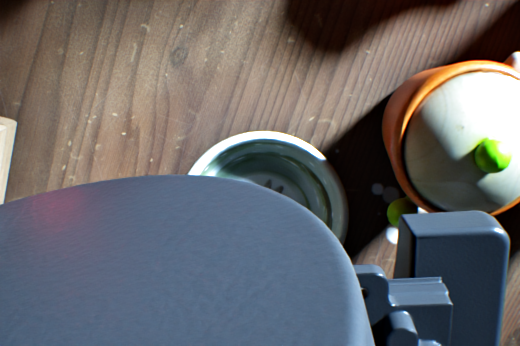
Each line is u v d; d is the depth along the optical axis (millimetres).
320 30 368
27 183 401
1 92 385
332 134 385
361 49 371
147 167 395
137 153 393
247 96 381
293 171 382
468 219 146
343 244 380
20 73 382
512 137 297
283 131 386
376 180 392
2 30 375
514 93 301
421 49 369
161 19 370
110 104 385
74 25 373
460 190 309
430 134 305
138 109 385
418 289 133
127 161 395
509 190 310
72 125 389
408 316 129
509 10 362
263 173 384
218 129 387
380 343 131
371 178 392
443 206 321
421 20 365
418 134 309
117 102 384
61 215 54
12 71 381
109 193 55
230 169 383
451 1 361
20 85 384
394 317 128
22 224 55
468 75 305
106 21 371
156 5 368
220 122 386
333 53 372
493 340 152
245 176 385
